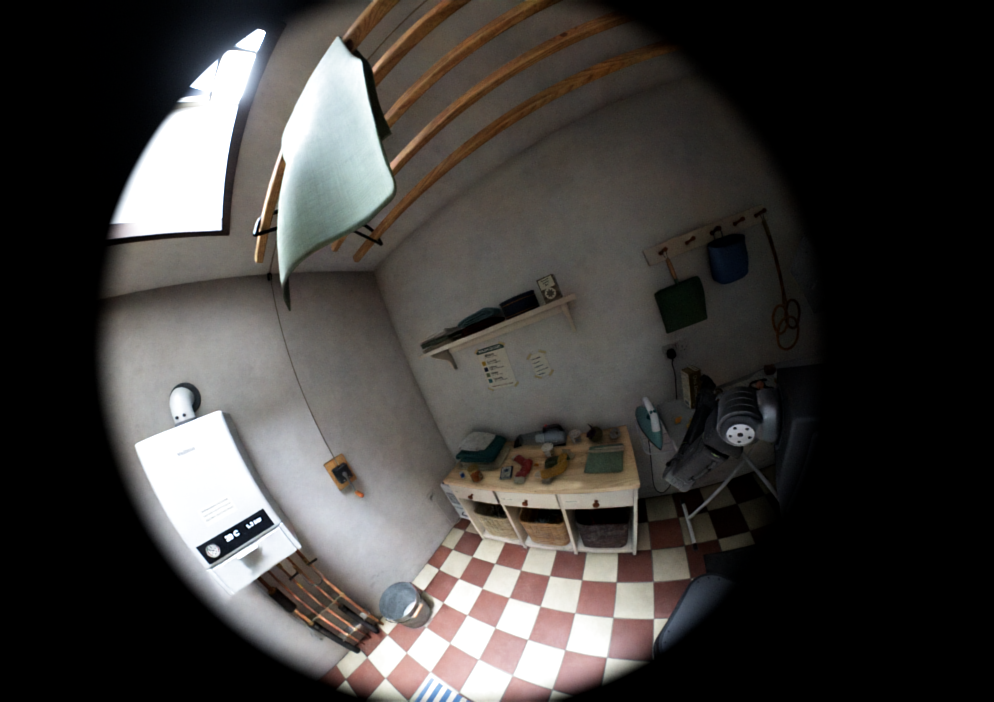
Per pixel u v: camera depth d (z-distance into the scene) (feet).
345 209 0.346
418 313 5.153
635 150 1.969
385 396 4.848
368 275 5.531
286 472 2.530
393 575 2.948
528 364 3.990
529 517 3.676
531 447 3.998
